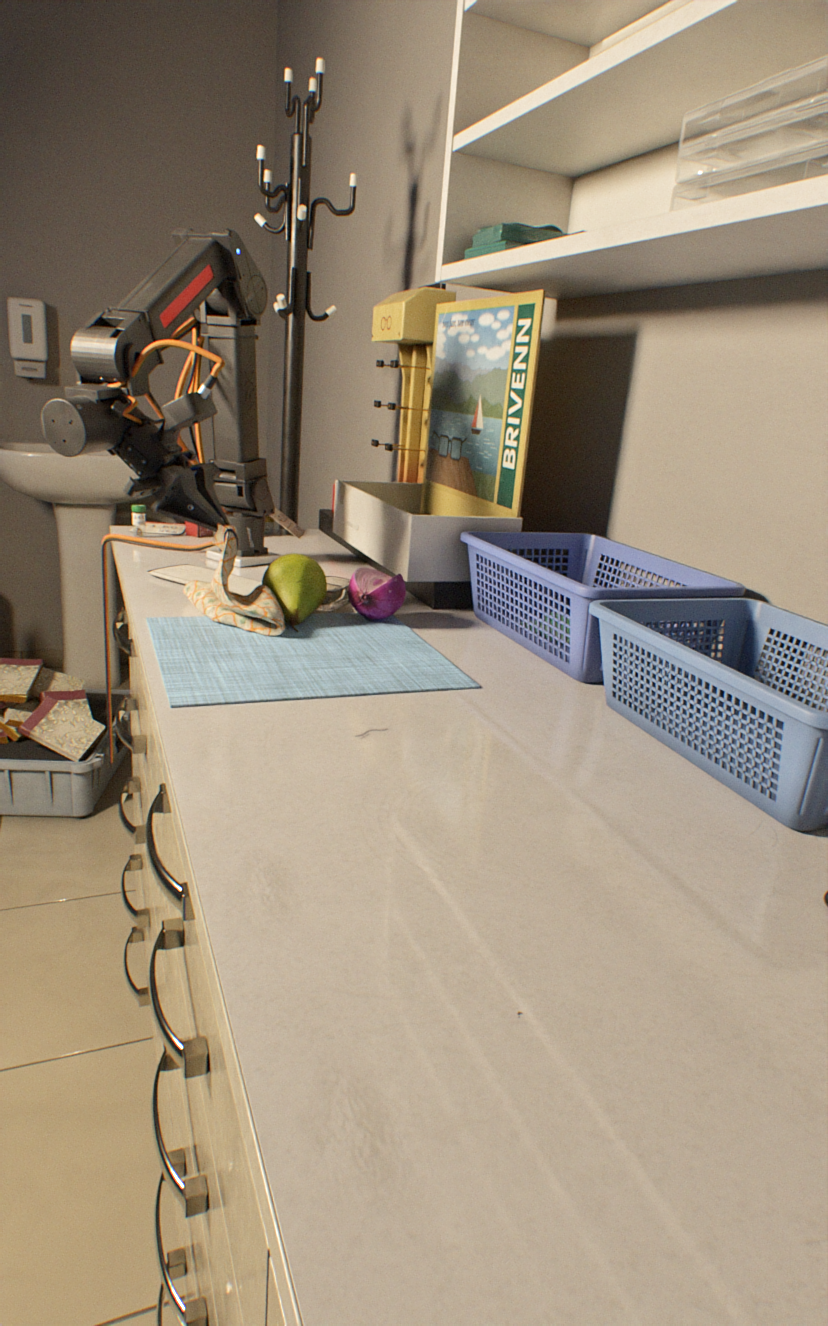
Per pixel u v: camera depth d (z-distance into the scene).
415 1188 0.304
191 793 0.569
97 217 2.717
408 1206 0.297
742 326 0.906
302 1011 0.384
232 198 2.852
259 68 2.763
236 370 1.137
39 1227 1.115
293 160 1.520
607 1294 0.274
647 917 0.479
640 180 1.047
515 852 0.534
